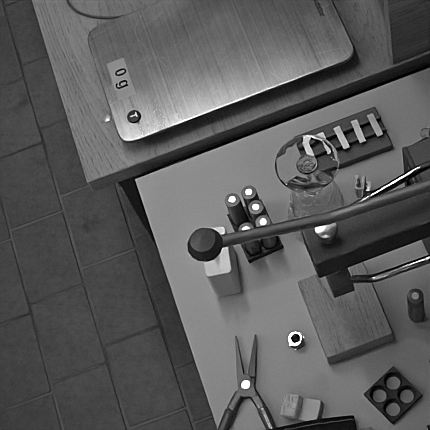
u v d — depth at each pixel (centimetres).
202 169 145.0
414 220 111.9
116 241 239.7
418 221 111.8
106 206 243.5
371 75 146.4
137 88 148.2
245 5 150.5
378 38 148.3
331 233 110.3
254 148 144.9
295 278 136.7
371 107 143.0
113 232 240.7
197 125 147.8
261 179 142.9
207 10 151.3
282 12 149.0
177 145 147.1
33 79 260.4
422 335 131.0
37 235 243.7
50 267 240.0
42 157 251.5
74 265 239.1
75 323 233.7
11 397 229.5
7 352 233.8
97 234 241.2
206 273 131.3
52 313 235.5
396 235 112.0
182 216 142.8
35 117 256.2
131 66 149.8
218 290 135.2
